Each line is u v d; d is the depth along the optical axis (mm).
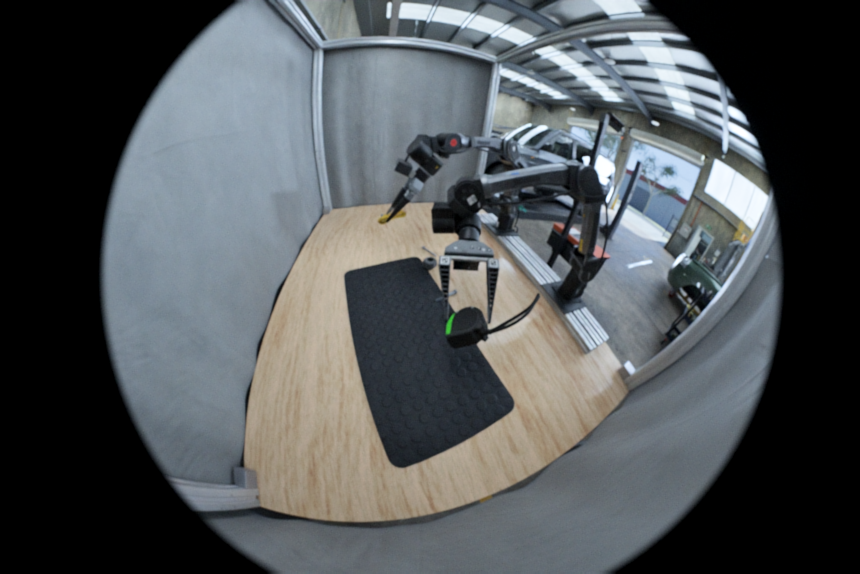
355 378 340
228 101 128
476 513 140
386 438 255
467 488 195
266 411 226
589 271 434
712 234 2413
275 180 439
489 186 353
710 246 2600
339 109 658
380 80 612
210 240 194
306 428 233
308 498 127
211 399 128
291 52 236
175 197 89
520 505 126
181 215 112
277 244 483
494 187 355
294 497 116
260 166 336
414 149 429
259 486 98
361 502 152
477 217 416
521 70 5194
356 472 196
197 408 87
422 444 255
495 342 447
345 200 1012
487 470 221
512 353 424
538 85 7078
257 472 119
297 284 518
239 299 286
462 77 684
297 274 553
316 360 350
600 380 352
